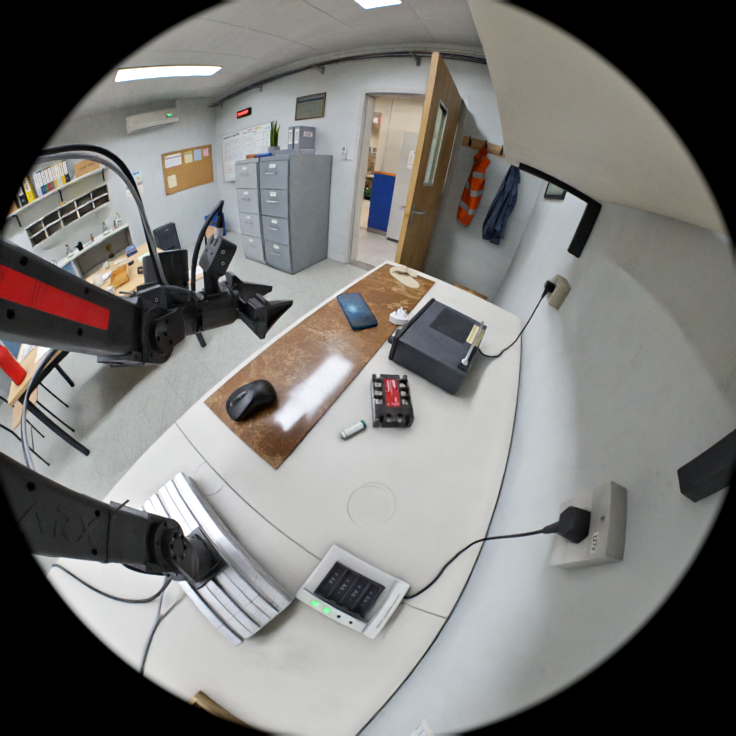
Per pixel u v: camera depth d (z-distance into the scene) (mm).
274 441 381
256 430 389
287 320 1985
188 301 240
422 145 926
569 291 447
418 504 336
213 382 1459
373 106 1531
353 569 247
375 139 5646
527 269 1045
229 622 143
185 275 223
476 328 553
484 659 95
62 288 60
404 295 751
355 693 100
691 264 71
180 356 1566
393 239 3677
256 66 1112
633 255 193
